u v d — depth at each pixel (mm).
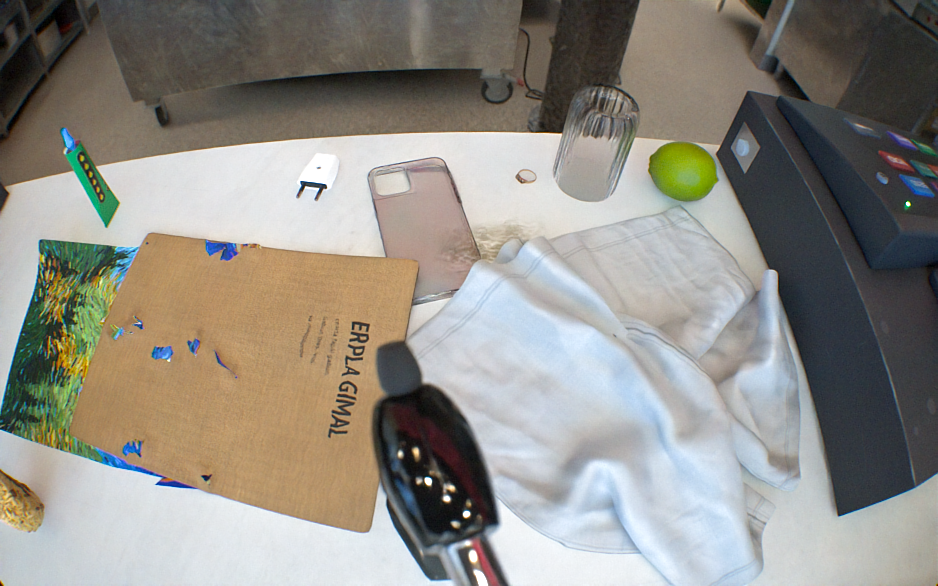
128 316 368
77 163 353
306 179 452
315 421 341
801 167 381
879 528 295
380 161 487
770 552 297
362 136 506
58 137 1755
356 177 474
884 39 1405
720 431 304
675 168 442
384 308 385
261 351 365
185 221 435
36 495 270
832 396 336
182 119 1793
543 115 1740
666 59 2225
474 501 159
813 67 1885
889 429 260
